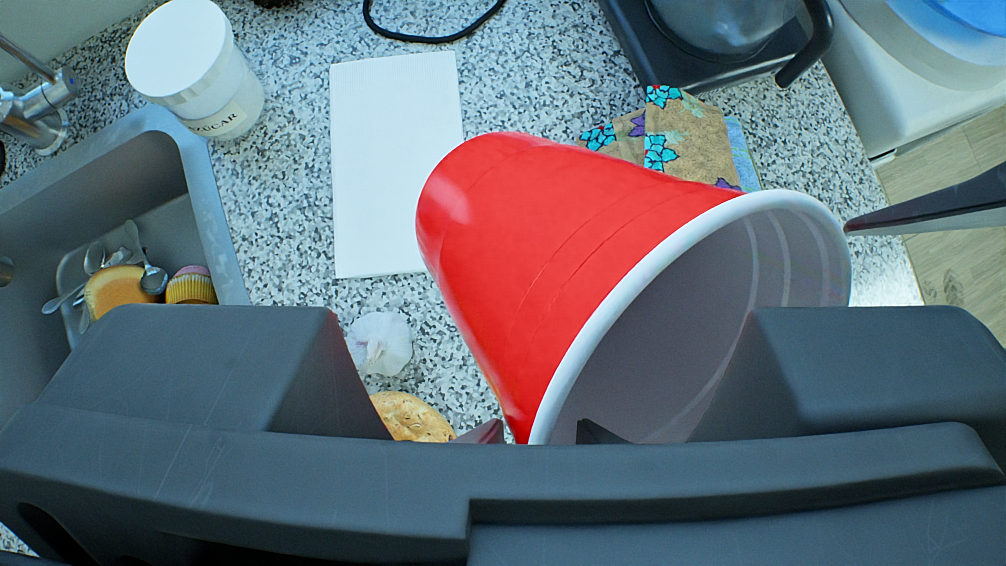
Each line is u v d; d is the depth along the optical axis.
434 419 0.442
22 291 0.548
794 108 0.498
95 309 0.539
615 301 0.096
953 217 0.104
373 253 0.475
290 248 0.479
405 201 0.480
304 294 0.474
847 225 0.131
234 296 0.472
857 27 0.471
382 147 0.485
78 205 0.540
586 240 0.118
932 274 1.398
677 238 0.097
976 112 0.513
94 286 0.538
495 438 0.121
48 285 0.598
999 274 1.401
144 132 0.489
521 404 0.117
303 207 0.483
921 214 0.109
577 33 0.503
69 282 0.617
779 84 0.416
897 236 0.486
